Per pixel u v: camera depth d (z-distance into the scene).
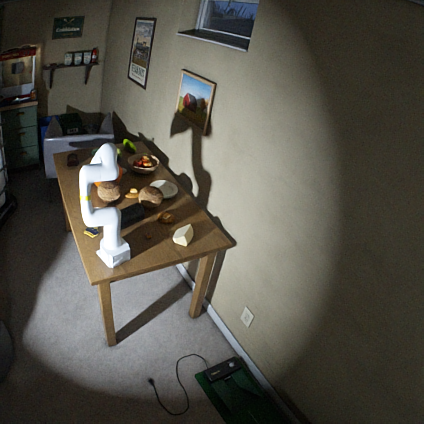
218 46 1.501
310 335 1.365
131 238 1.598
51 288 2.069
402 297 0.915
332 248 1.179
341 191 1.090
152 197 1.742
